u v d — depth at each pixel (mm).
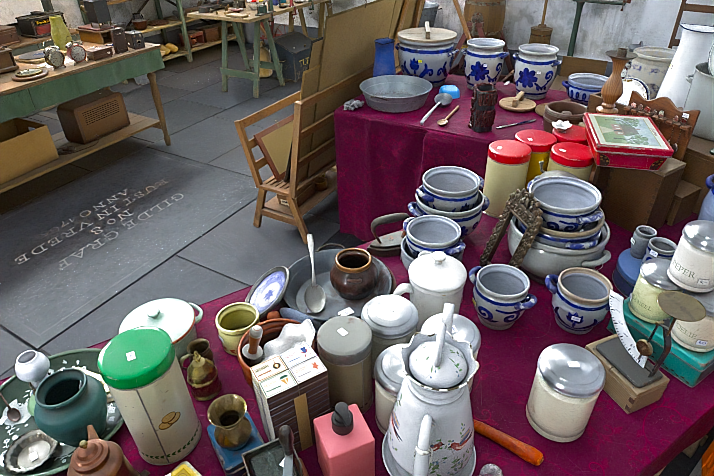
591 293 1138
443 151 2116
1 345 2127
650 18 4253
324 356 859
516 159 1396
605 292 1094
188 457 877
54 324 2232
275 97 4774
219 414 824
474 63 2416
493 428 896
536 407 883
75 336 2168
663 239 1171
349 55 2504
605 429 908
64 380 867
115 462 732
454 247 1198
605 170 1598
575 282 1145
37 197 3230
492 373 1022
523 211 1173
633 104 1496
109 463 727
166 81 5292
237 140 3931
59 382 863
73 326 2221
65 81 2976
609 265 1312
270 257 2633
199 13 4469
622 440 888
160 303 1096
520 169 1420
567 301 1060
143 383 747
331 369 868
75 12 4987
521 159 1399
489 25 4532
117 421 919
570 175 1350
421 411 657
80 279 2502
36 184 3377
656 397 942
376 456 874
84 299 2373
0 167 2946
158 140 3966
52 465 851
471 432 704
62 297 2387
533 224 1132
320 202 3102
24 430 910
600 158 1313
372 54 2729
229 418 866
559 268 1160
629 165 1309
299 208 2752
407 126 2156
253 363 943
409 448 691
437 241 1294
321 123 2528
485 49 2367
